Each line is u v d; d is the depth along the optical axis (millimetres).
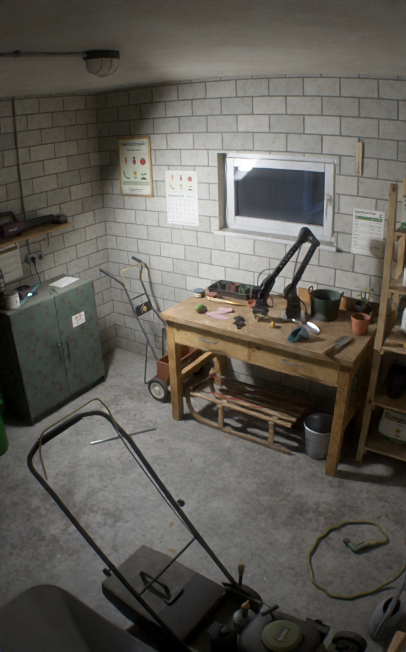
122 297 4419
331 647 1676
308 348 2654
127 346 4625
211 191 3450
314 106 2759
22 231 3338
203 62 2228
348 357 2533
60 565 2310
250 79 2931
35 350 3388
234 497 2784
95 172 3970
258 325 2967
